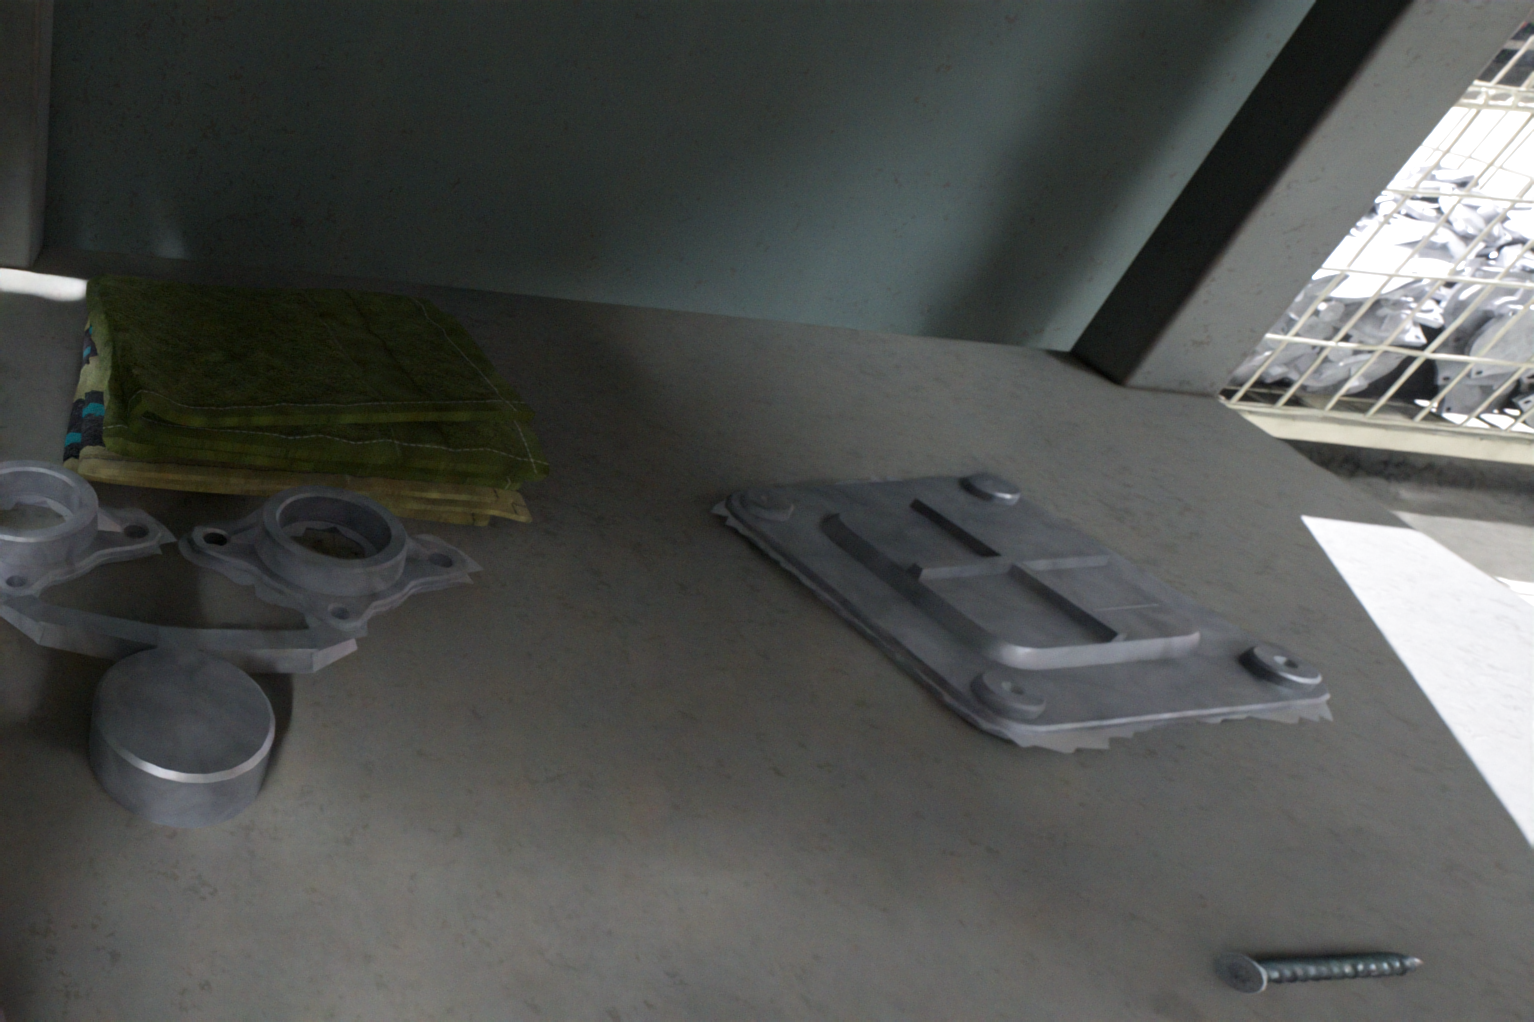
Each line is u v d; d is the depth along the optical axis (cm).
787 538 36.0
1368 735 29.8
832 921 24.4
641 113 52.1
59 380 45.3
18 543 33.2
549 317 52.1
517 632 32.5
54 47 56.2
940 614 32.5
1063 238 51.4
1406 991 23.3
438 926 24.0
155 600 33.3
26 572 33.3
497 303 53.4
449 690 30.3
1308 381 129.0
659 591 34.3
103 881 24.7
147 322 43.9
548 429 42.9
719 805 27.1
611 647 32.0
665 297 57.0
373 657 31.3
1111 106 47.9
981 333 54.7
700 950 23.7
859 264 54.0
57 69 56.8
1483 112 323.1
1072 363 49.4
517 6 50.6
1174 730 29.8
